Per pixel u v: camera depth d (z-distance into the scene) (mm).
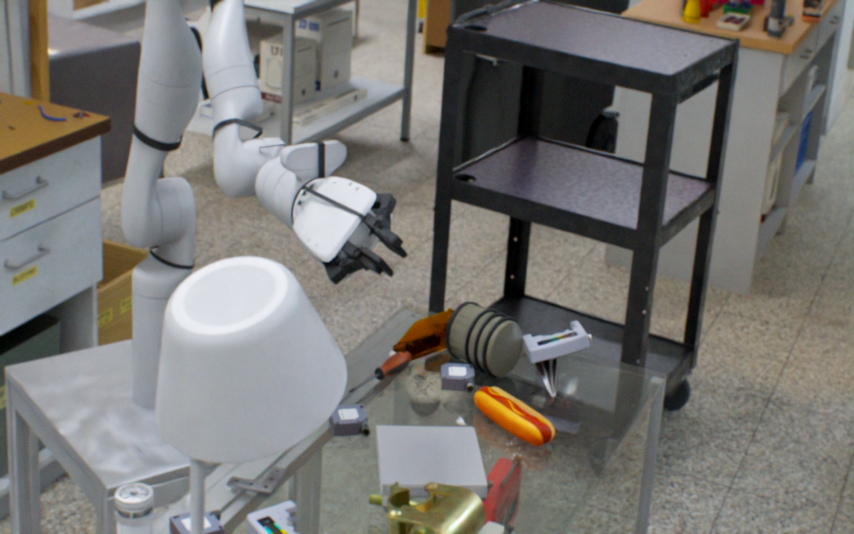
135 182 2063
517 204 3731
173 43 1945
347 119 5936
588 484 3816
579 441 4035
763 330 4906
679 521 3685
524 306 4369
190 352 1287
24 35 3994
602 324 4300
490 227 5598
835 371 4648
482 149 6123
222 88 1859
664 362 4091
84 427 2121
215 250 5099
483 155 4046
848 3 7247
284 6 5245
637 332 3651
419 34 8627
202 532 1369
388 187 5927
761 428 4219
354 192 1695
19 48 3828
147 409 2191
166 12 1921
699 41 3861
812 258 5626
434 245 3889
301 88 6049
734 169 5075
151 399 2189
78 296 3551
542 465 3887
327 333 1380
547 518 3636
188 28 1971
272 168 1792
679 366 4062
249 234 5277
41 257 3274
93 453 2054
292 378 1309
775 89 4939
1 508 3384
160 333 2154
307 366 1323
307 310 1341
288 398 1308
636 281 3613
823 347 4820
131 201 2080
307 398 1322
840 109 7911
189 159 6014
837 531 3715
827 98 7297
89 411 2168
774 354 4727
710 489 3854
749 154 5039
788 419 4291
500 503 2105
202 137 6314
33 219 3221
